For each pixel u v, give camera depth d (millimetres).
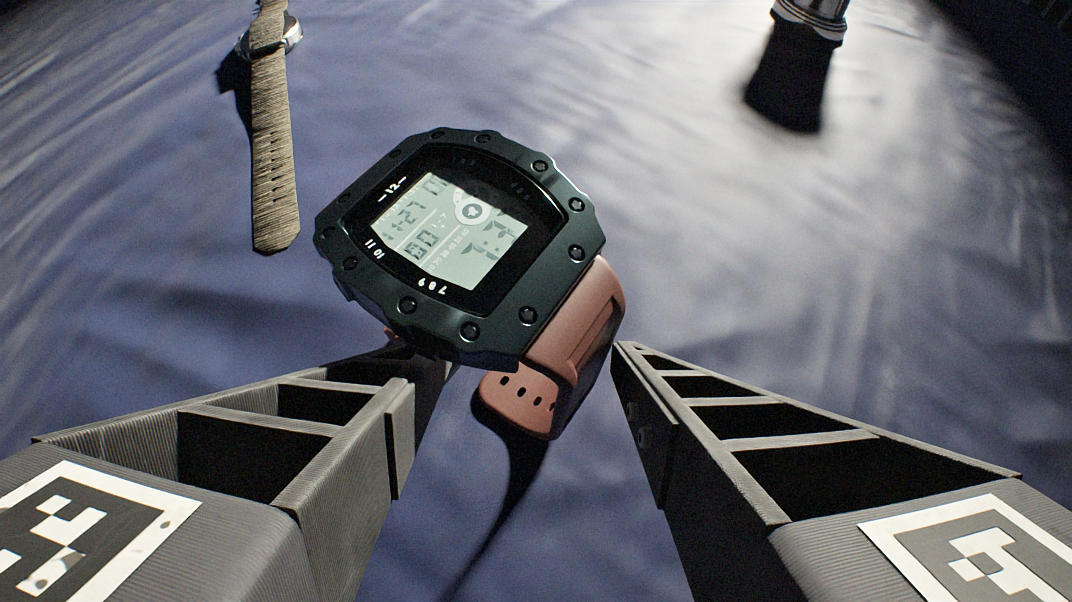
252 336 143
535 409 130
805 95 226
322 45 236
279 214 169
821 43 264
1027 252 176
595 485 123
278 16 228
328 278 155
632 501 121
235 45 225
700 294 156
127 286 150
